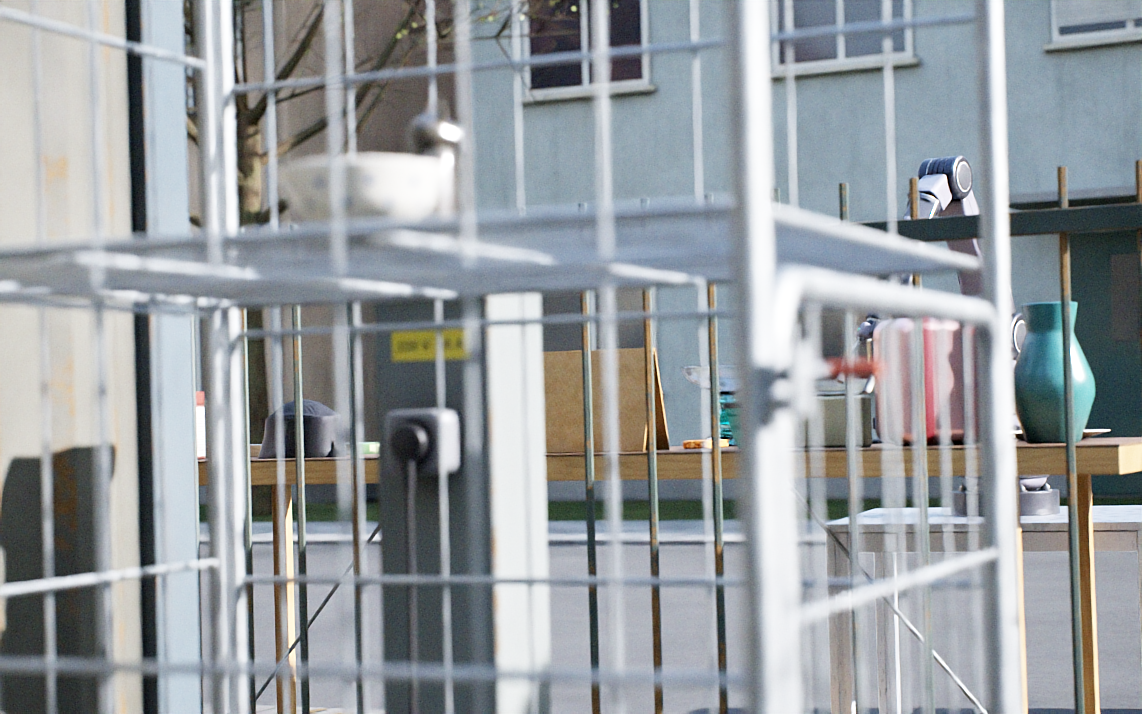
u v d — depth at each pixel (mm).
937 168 3999
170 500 2504
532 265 1301
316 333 2152
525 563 2233
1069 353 3153
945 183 3974
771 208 1323
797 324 1962
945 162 3997
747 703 1245
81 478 2367
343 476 1352
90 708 2369
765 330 1244
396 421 2179
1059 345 3366
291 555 4460
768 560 1240
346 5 2140
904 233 3252
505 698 2183
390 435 2182
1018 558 3290
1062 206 3156
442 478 2098
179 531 2518
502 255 1564
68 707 2347
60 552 2346
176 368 2523
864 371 1312
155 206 2075
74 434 2359
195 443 3819
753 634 1240
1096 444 3216
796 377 1232
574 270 1848
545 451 3664
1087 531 3741
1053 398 3346
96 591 2384
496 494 2182
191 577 2537
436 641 2206
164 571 2067
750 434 1241
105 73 2431
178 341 2528
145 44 2491
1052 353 3362
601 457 3563
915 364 1612
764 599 1239
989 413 1853
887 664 4507
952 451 3308
